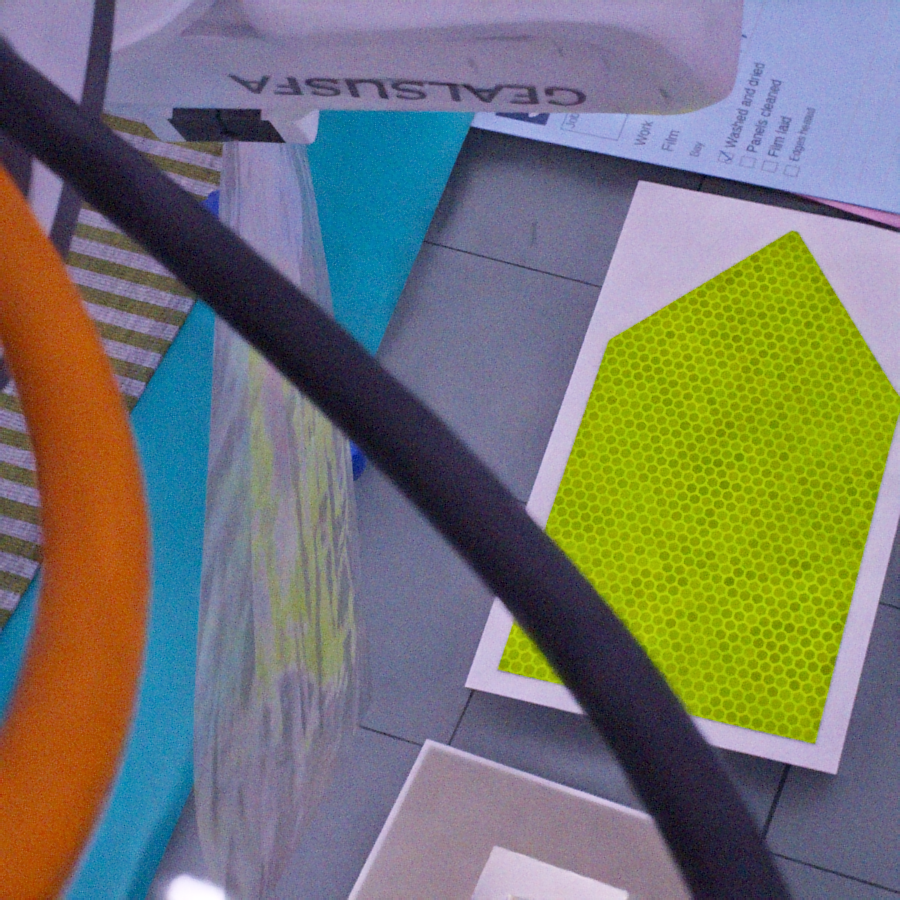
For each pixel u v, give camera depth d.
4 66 0.204
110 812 0.802
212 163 0.972
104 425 0.147
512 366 0.924
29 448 0.889
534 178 0.982
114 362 0.912
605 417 0.885
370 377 0.183
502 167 0.986
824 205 0.969
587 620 0.165
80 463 0.143
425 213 0.956
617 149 0.973
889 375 0.891
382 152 0.976
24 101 0.202
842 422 0.880
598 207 0.972
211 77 0.448
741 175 0.963
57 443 0.145
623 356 0.900
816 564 0.847
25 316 0.158
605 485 0.869
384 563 0.872
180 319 0.924
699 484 0.868
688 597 0.842
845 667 0.825
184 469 0.885
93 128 0.200
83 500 0.139
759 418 0.882
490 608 0.860
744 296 0.914
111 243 0.948
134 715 0.824
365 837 0.807
